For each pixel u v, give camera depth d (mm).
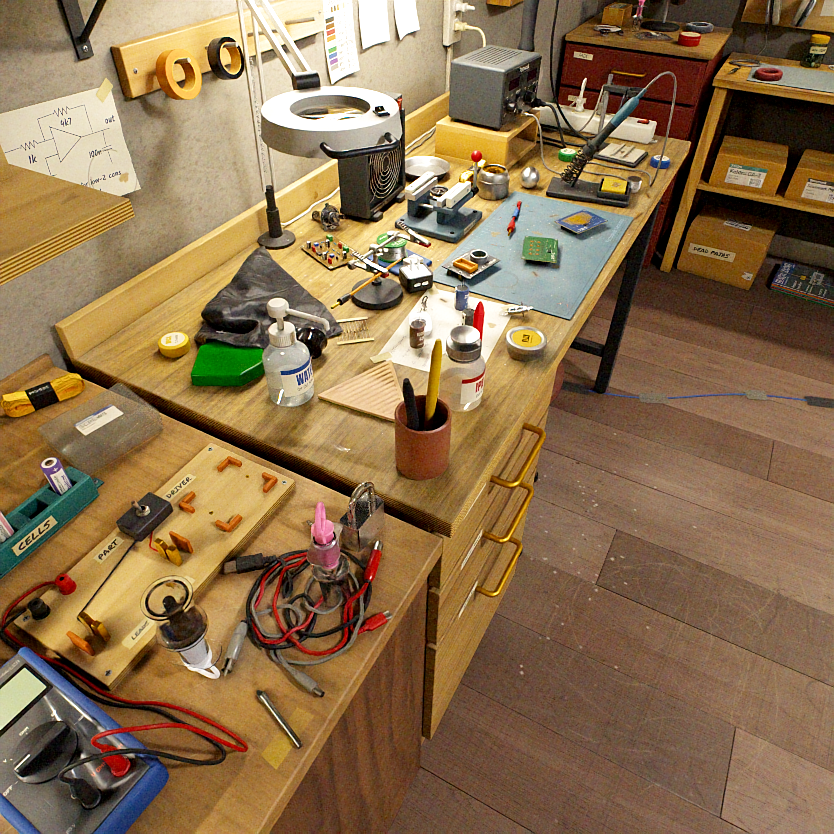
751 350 2263
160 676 562
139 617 590
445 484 730
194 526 668
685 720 1320
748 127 2535
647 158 1460
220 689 555
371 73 1328
